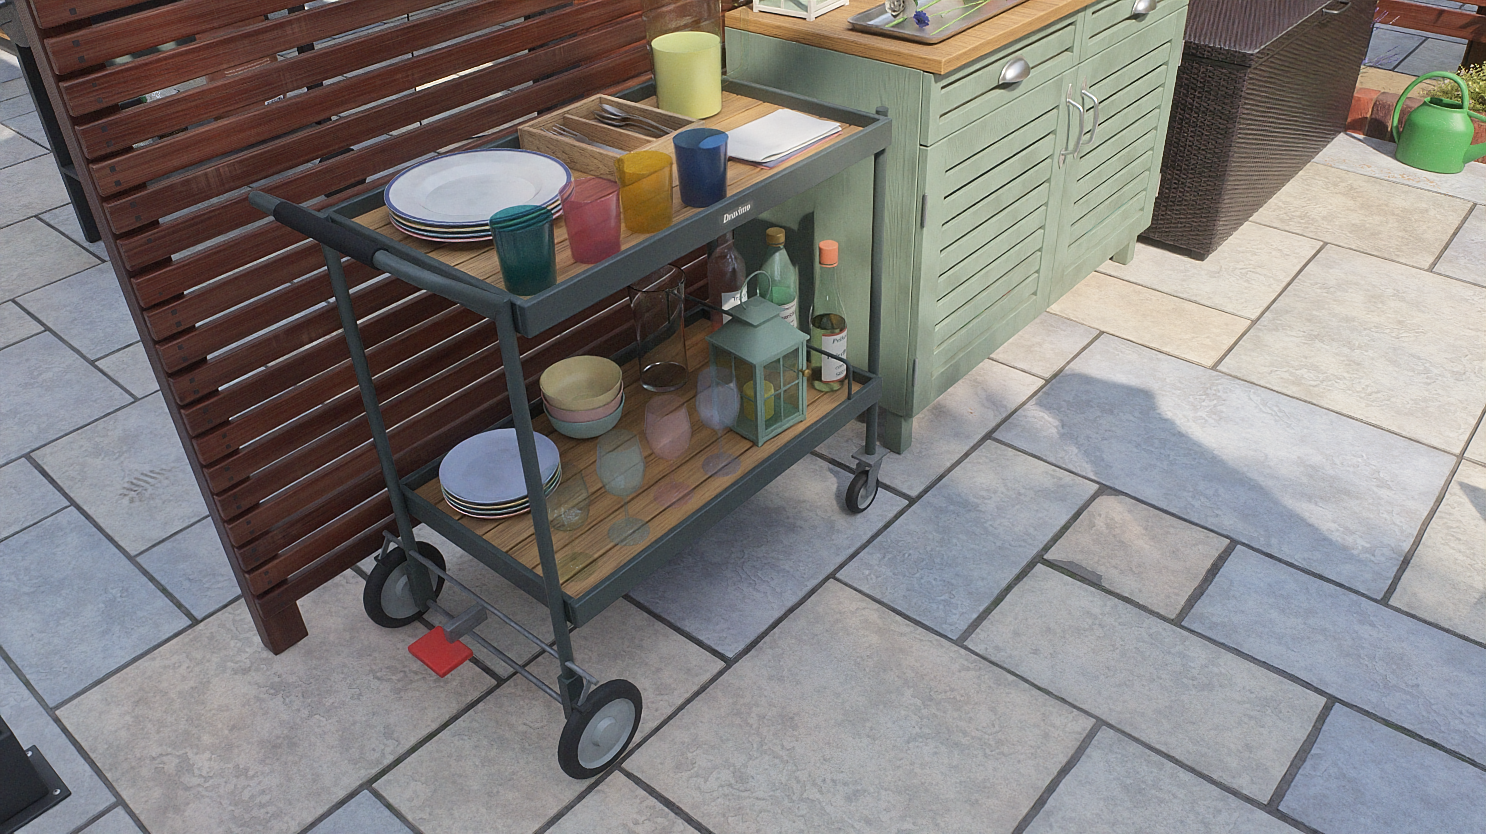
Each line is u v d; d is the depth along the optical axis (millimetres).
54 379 2826
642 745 1843
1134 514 2268
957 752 1810
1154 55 2683
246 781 1802
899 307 2246
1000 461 2424
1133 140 2769
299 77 1651
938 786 1758
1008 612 2060
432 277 1275
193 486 2445
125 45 1447
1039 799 1737
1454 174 3570
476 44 1867
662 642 2029
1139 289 3013
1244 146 2977
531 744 1851
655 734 1861
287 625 2020
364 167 1790
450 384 2091
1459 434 2446
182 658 2026
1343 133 3868
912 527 2260
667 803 1755
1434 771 1737
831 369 2088
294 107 1662
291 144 1678
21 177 3955
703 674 1964
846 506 2321
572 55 2029
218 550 2268
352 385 1925
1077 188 2609
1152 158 2907
